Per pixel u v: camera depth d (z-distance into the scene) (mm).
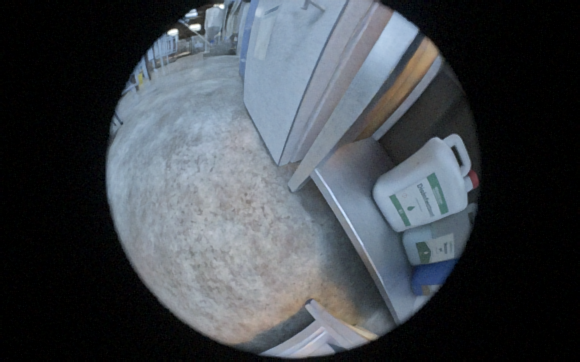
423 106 239
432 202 112
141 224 123
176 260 148
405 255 188
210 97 585
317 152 218
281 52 174
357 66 151
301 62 150
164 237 164
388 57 53
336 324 78
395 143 446
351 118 134
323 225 384
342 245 357
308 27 93
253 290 197
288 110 241
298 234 342
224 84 745
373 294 232
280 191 406
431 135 253
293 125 252
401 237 223
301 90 183
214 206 299
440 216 93
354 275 290
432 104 192
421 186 133
